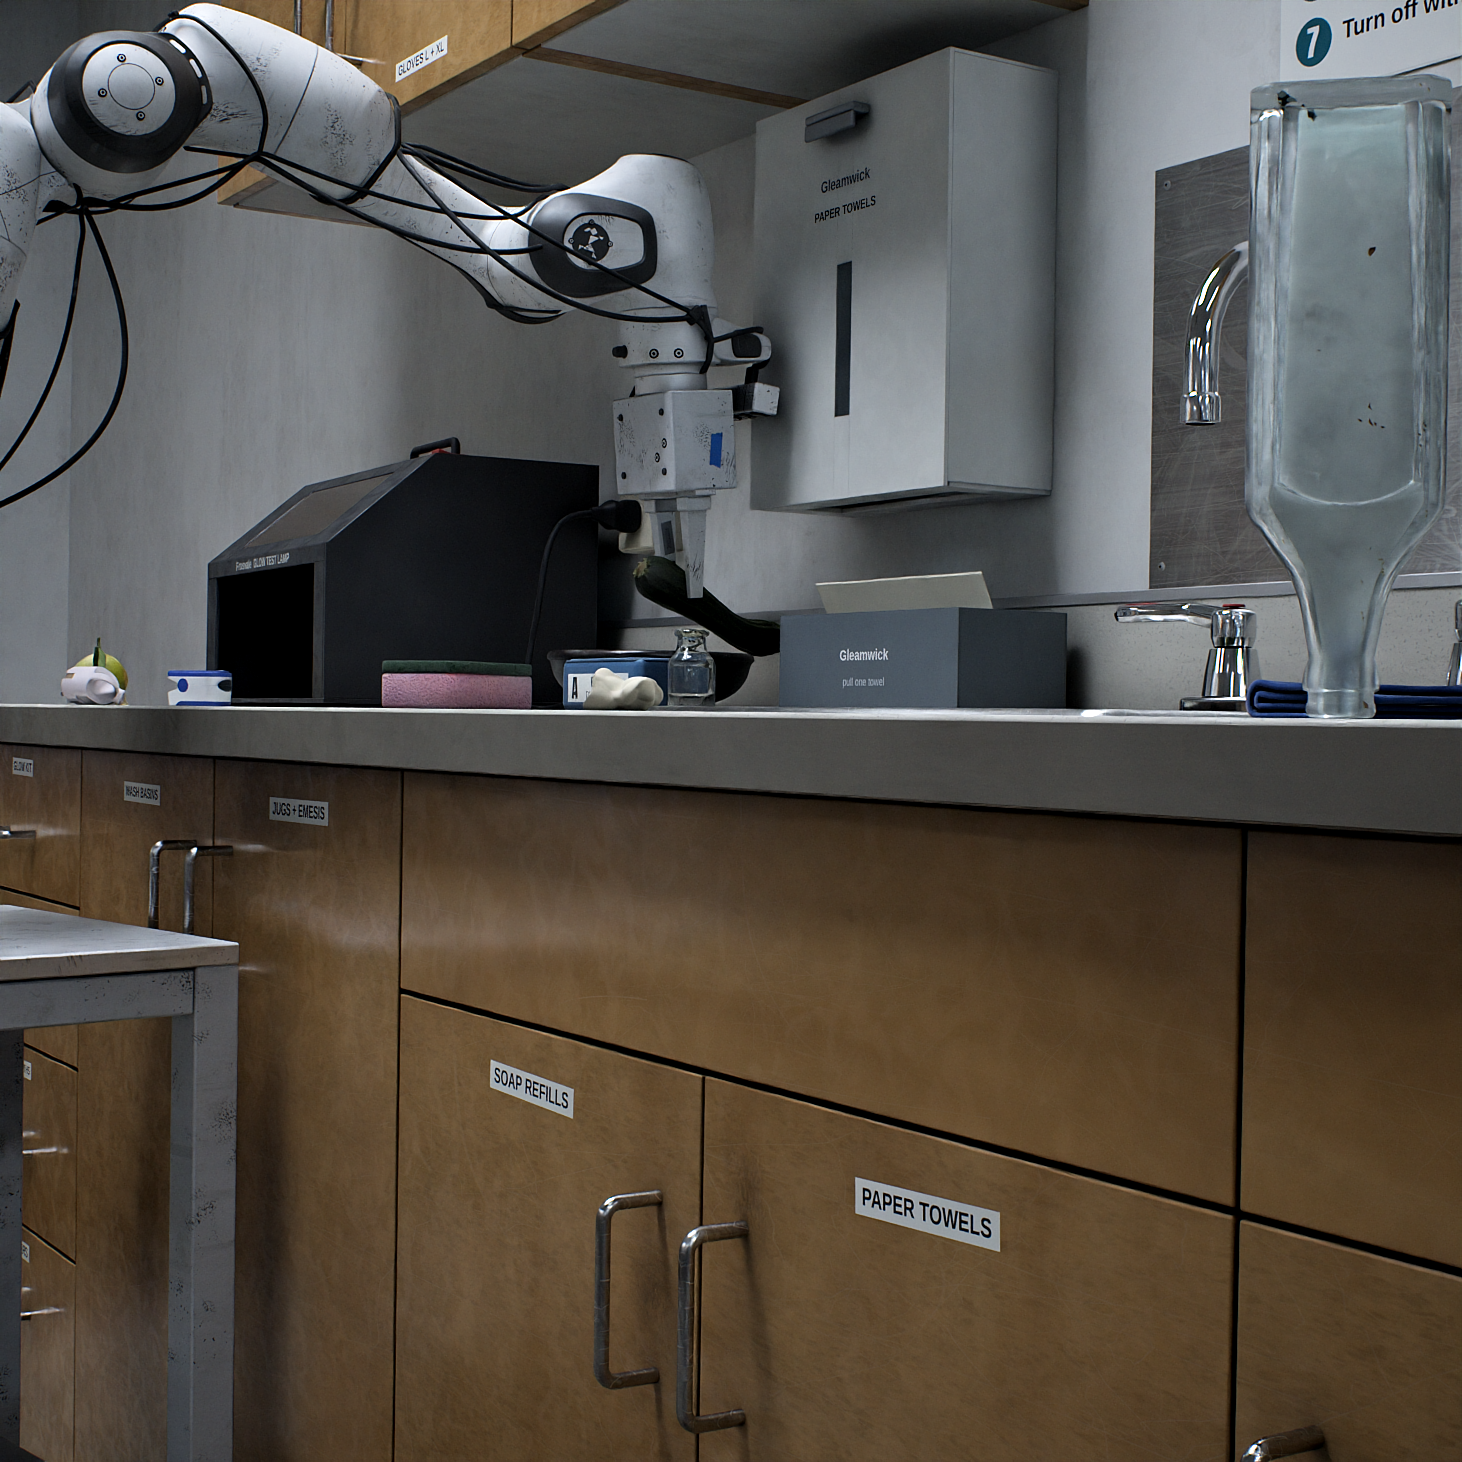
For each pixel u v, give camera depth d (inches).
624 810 48.45
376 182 71.33
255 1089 66.83
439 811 56.27
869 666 70.36
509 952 52.96
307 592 102.23
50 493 163.31
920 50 75.83
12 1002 59.33
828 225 74.95
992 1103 37.88
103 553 156.95
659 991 47.13
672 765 44.23
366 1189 59.86
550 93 81.83
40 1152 86.07
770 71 78.60
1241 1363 32.96
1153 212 68.25
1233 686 58.58
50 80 64.03
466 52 79.20
